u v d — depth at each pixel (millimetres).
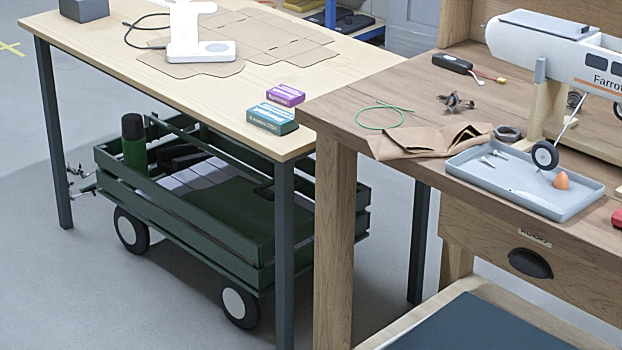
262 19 3014
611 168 1929
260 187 2853
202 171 3224
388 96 2212
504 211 1819
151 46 2816
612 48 1893
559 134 1990
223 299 2894
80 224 3390
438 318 2602
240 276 2752
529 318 2634
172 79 2623
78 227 3374
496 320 2596
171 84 2595
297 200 3068
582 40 1864
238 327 2904
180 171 3222
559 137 1877
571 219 1763
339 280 2362
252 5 3131
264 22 2992
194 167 3247
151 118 3240
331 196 2242
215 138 3414
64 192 3297
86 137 3958
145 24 2977
